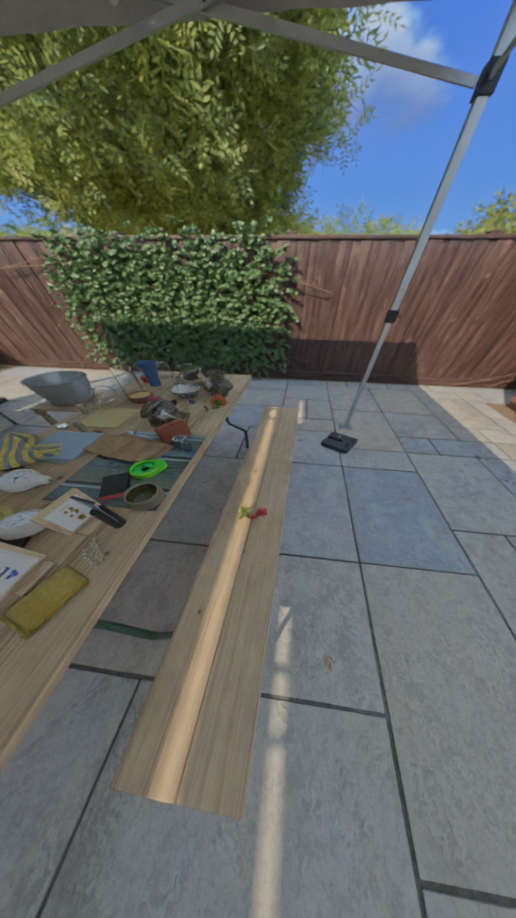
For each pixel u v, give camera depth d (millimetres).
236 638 563
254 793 600
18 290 2746
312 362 3097
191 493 1465
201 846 542
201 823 565
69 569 448
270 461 1137
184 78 3347
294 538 1211
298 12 3237
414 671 795
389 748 661
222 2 736
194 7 725
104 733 677
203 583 666
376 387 3082
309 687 760
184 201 4589
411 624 907
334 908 490
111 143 3736
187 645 551
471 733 685
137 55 2956
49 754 646
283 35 753
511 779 622
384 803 590
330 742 668
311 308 2556
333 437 1959
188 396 1125
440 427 2207
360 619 918
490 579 1051
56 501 460
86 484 656
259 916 483
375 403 2650
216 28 2995
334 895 500
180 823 565
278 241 2128
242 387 1305
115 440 808
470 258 2081
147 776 403
